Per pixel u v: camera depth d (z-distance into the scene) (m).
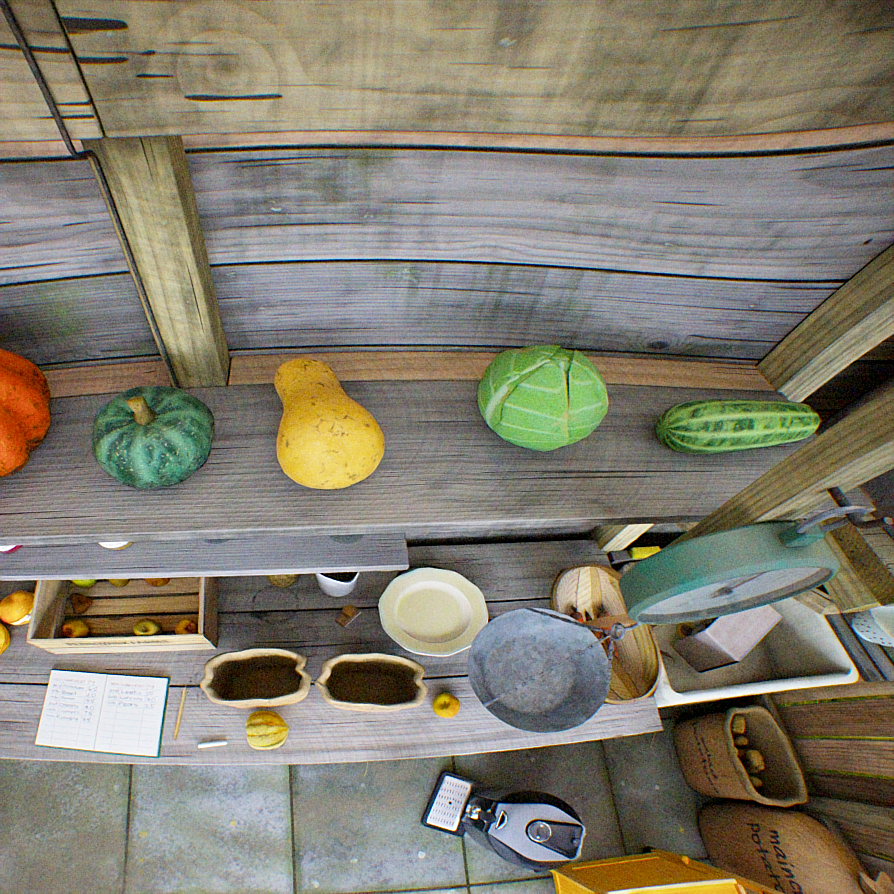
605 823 1.635
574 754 1.781
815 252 0.555
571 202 0.498
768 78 0.325
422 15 0.285
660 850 1.515
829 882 1.214
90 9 0.279
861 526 0.310
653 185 0.478
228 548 0.863
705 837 1.563
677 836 1.601
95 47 0.292
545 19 0.290
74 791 1.688
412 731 1.070
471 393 0.674
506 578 1.277
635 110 0.334
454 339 0.705
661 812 1.648
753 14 0.299
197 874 1.548
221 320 0.647
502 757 1.784
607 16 0.292
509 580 1.274
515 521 0.564
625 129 0.345
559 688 0.950
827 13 0.304
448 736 1.063
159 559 0.850
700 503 0.578
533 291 0.620
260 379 0.686
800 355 0.661
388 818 1.666
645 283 0.601
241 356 0.714
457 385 0.682
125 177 0.399
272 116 0.331
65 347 0.672
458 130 0.345
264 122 0.335
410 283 0.609
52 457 0.610
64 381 0.691
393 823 1.656
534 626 0.997
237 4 0.278
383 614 1.191
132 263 0.481
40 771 1.722
